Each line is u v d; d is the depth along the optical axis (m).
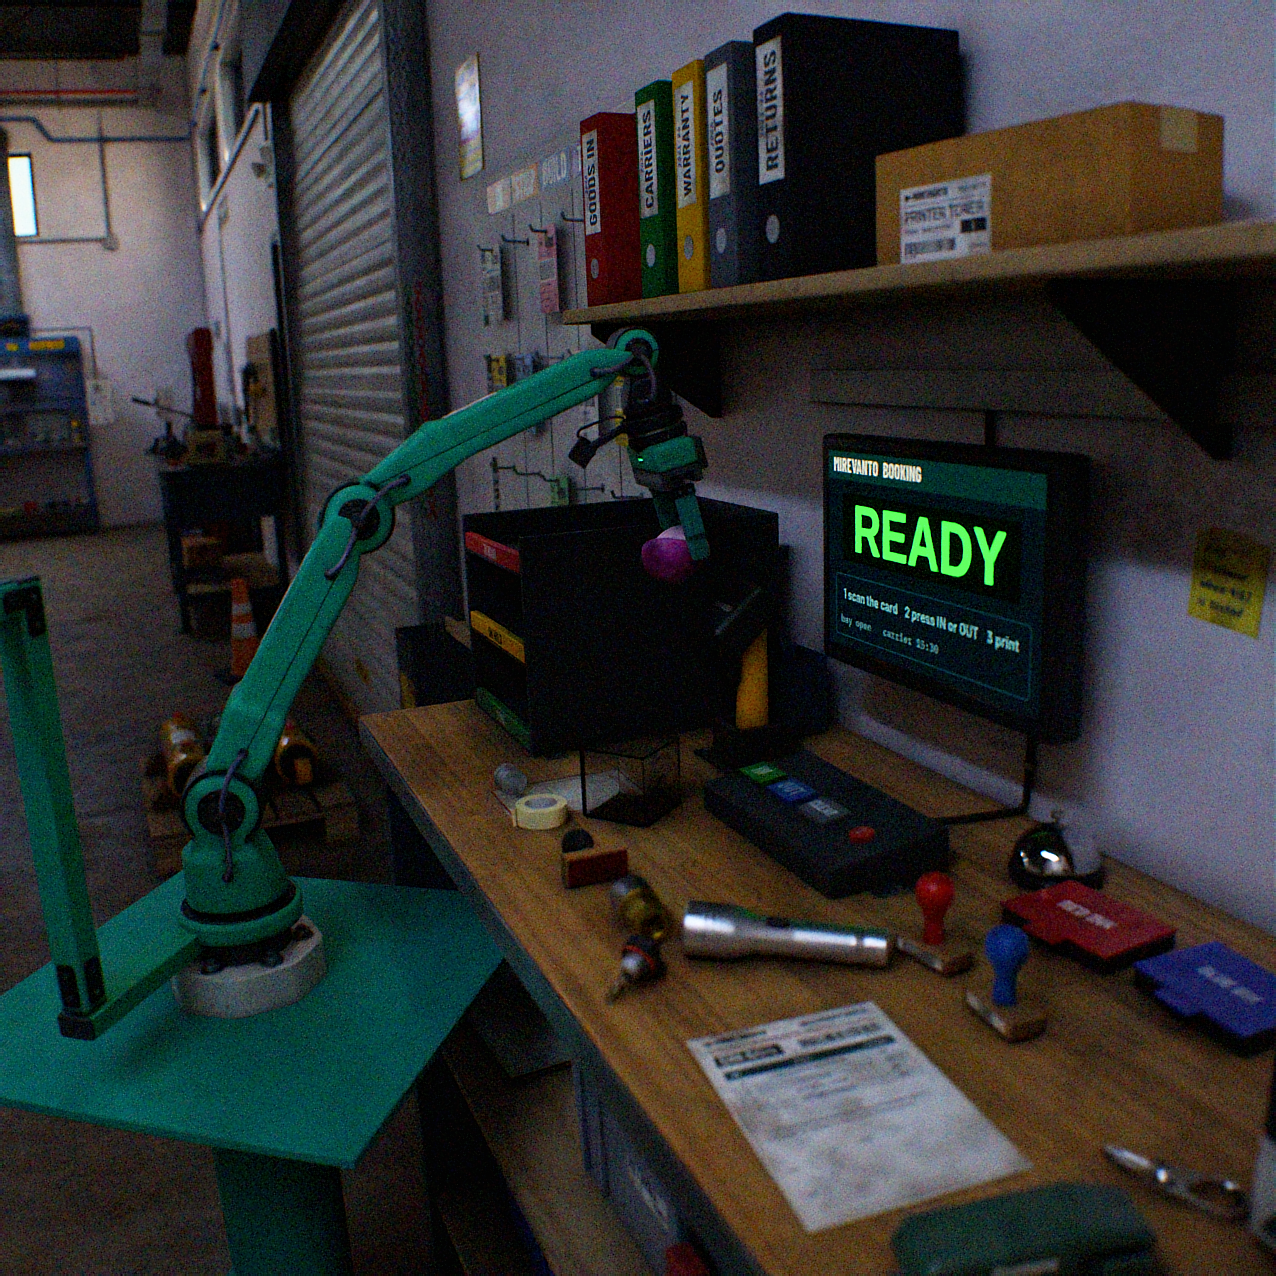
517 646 1.484
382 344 3.758
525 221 2.425
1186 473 0.994
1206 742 1.008
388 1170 2.117
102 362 11.409
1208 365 0.922
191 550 7.352
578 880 1.107
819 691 1.516
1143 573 1.054
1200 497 0.983
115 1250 1.910
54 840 1.058
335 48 4.081
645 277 1.440
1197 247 0.683
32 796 1.053
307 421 5.432
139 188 11.238
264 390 7.051
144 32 8.391
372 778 4.194
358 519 1.221
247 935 1.265
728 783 1.273
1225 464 0.955
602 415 2.161
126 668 5.905
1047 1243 0.569
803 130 1.108
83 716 5.083
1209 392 0.928
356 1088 1.132
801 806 1.176
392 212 3.153
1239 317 0.922
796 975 0.936
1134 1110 0.742
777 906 1.056
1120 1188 0.614
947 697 1.208
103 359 11.407
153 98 10.478
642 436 1.292
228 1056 1.190
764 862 1.149
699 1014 0.886
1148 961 0.891
